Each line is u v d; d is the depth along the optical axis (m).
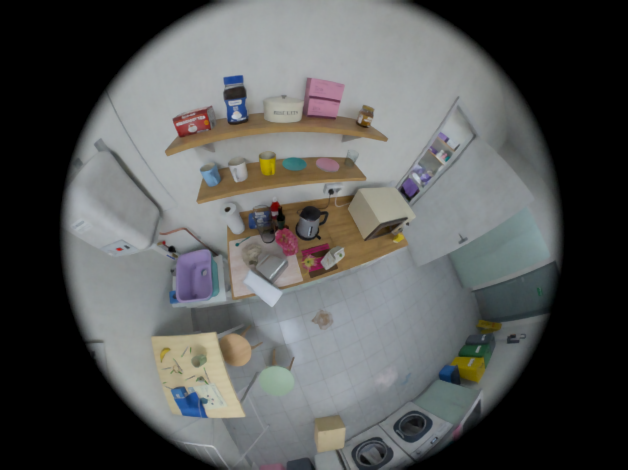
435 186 1.494
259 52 0.217
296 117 0.378
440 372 1.063
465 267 1.861
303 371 1.136
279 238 0.744
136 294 0.518
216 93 0.292
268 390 0.707
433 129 0.664
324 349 1.303
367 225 0.960
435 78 0.315
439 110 0.510
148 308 0.592
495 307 1.303
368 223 0.944
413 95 0.438
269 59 0.251
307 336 1.362
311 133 0.599
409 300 1.727
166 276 0.945
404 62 0.277
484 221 0.886
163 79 0.140
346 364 1.223
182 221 0.765
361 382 1.097
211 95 0.290
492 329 1.117
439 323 1.550
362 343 1.375
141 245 0.391
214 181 0.506
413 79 0.351
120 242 0.286
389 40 0.193
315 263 0.861
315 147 0.683
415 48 0.197
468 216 1.089
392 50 0.234
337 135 0.644
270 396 0.907
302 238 0.957
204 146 0.376
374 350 1.332
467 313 1.656
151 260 0.783
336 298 1.639
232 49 0.175
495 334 0.999
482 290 1.710
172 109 0.249
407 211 0.946
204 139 0.292
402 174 1.119
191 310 1.173
